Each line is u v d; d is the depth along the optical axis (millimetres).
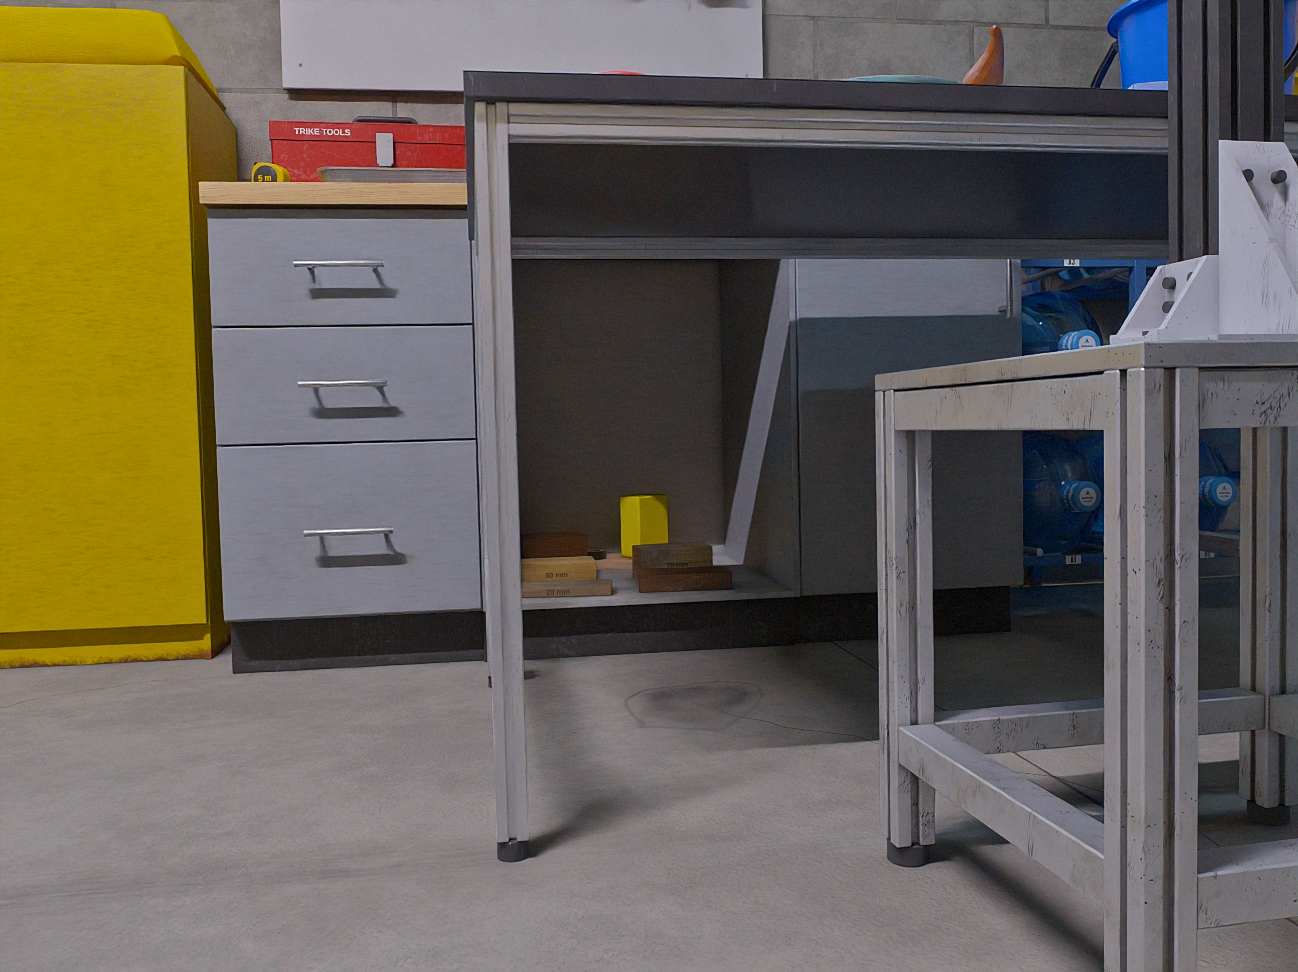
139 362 2011
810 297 2010
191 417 2029
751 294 2285
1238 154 842
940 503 2065
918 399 957
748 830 1138
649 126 1058
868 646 2053
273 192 1843
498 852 1075
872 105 1081
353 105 2451
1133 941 675
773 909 951
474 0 2451
